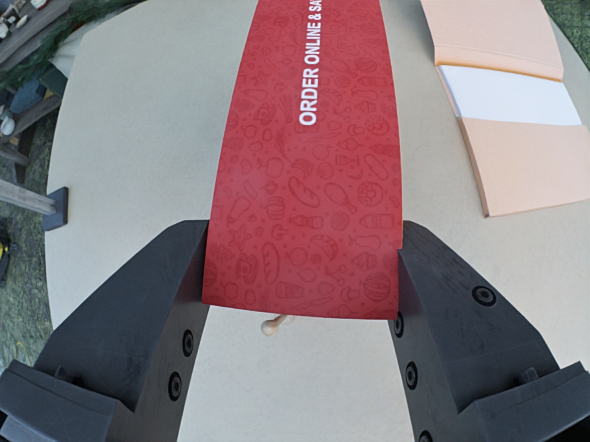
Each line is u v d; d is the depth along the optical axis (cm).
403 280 7.8
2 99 166.2
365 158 9.1
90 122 36.9
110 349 5.1
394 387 26.0
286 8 10.9
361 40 10.2
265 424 26.2
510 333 5.2
